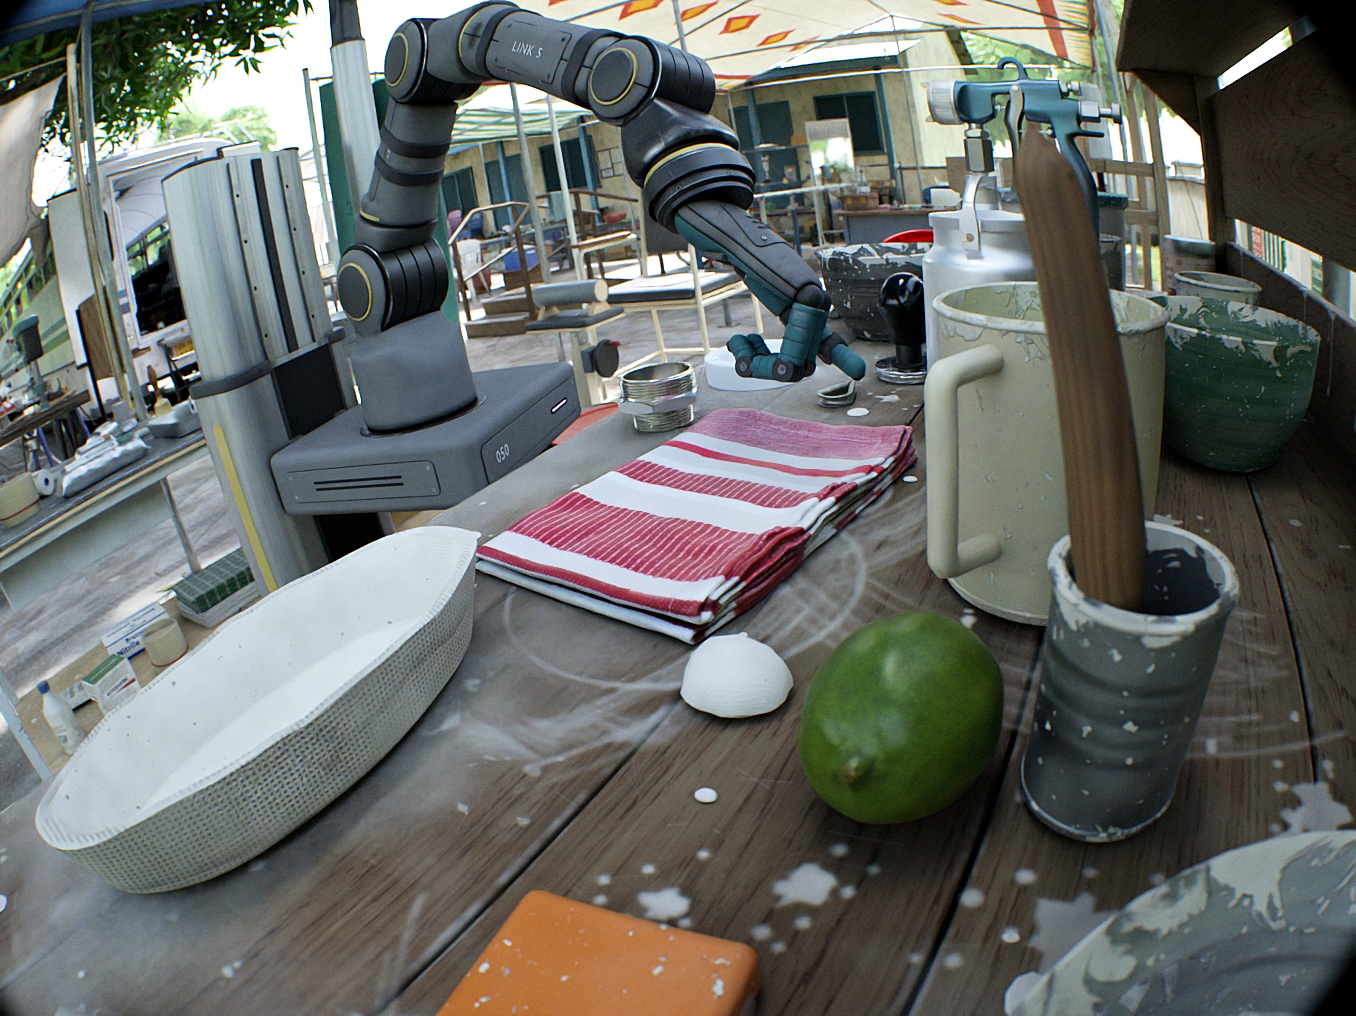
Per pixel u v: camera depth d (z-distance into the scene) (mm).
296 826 238
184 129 22097
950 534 267
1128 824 179
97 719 1348
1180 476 394
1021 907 176
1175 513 356
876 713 192
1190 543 180
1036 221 124
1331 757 175
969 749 189
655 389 578
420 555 363
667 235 3510
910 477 451
